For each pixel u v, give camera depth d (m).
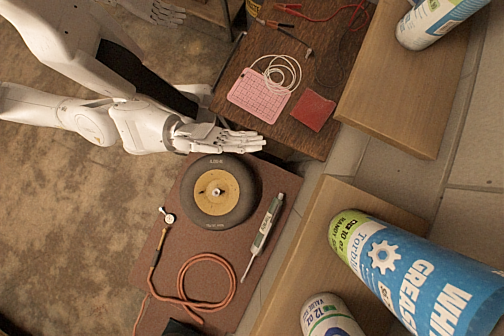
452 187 0.195
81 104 0.285
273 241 0.754
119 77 0.487
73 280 1.328
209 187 0.723
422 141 0.230
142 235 1.367
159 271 0.739
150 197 1.395
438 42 0.245
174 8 0.462
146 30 1.536
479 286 0.067
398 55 0.242
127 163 1.421
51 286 1.321
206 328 0.845
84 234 1.364
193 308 0.725
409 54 0.242
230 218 0.682
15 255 1.342
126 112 0.258
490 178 0.162
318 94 0.651
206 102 1.108
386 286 0.105
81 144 1.435
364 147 0.424
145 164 1.421
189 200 0.689
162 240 0.735
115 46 0.482
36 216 1.375
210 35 1.532
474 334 0.058
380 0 0.266
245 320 0.674
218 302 0.728
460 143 0.206
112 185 1.403
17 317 1.292
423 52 0.243
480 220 0.156
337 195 0.203
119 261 1.346
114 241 1.361
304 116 0.633
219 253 0.748
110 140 0.290
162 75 1.494
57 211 1.380
